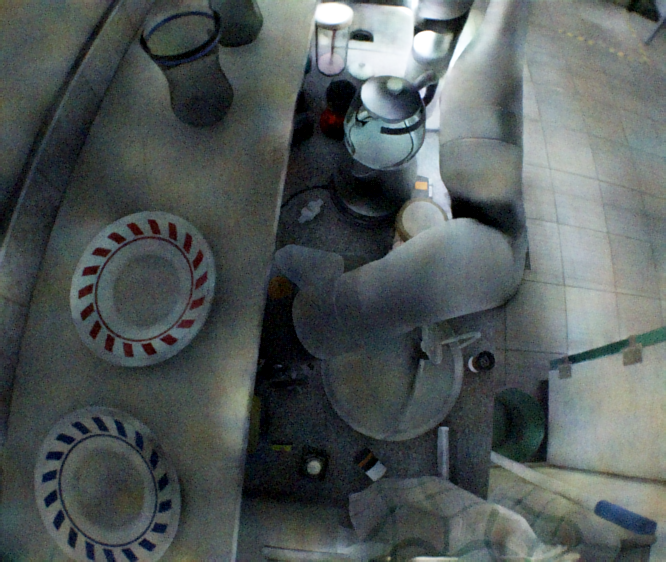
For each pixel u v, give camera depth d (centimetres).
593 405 121.3
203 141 31.3
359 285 34.1
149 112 32.3
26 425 24.4
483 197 30.8
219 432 25.0
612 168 200.0
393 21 127.5
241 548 41.5
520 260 30.3
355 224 82.0
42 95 25.6
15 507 22.6
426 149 90.6
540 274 179.2
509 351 168.3
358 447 71.8
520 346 169.1
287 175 87.5
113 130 31.7
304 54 34.5
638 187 197.4
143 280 27.4
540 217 188.0
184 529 23.1
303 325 37.2
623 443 101.7
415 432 71.5
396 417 73.1
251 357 26.5
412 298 30.3
